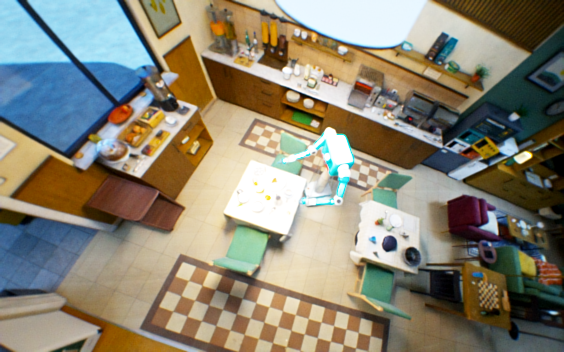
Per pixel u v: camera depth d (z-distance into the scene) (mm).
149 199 1829
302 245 2662
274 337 2149
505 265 2702
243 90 2994
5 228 1942
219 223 2545
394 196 2757
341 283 2559
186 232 2410
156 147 1895
